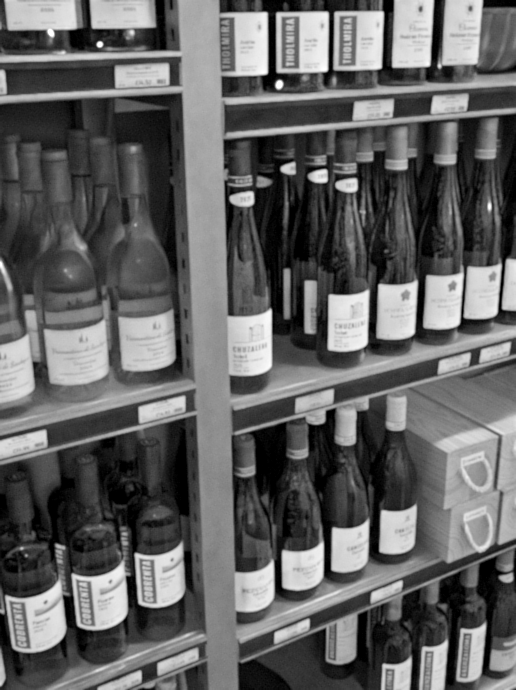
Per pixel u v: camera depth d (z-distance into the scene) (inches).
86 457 43.49
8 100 34.27
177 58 37.08
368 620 67.43
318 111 41.85
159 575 46.34
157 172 55.87
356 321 48.06
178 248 41.60
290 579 52.31
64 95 35.07
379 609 67.01
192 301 41.47
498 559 64.65
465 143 68.72
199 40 37.62
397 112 44.31
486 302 53.10
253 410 45.41
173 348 42.92
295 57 41.13
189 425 44.75
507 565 64.40
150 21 37.17
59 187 38.10
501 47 51.89
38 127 51.08
